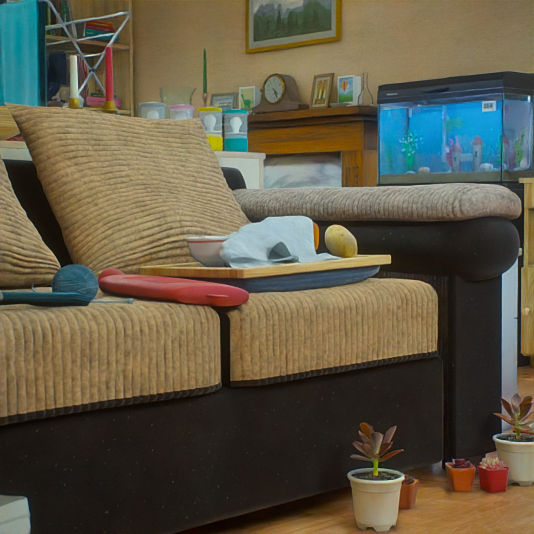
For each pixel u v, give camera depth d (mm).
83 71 4430
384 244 2644
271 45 5621
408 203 2606
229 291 2074
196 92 6046
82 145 2599
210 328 2031
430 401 2520
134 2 6375
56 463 1827
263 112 5518
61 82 4385
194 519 2039
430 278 2610
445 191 2559
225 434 2085
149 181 2628
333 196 2792
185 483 2021
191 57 6063
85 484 1868
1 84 4427
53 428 1820
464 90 4446
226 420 2086
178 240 2577
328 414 2283
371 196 2695
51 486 1822
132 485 1937
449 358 2570
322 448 2274
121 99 6416
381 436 2195
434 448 2535
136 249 2507
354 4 5264
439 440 2547
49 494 1820
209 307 2057
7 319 1756
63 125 2599
